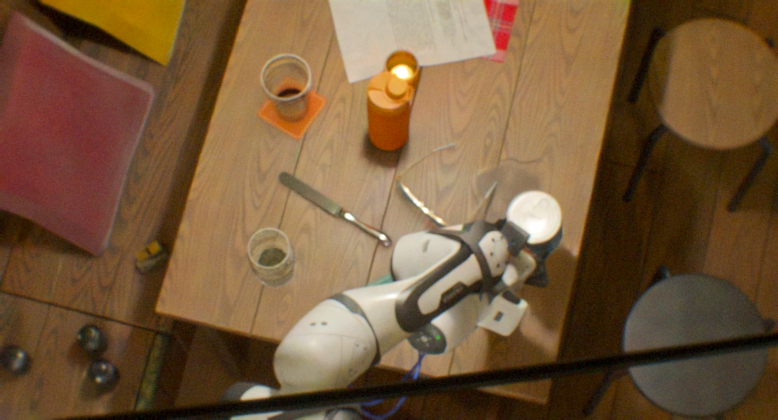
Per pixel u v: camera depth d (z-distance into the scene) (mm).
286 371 1985
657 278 3055
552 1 2818
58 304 2978
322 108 2764
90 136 2934
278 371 1999
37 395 2923
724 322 2932
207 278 2675
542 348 2622
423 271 2219
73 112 2910
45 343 2954
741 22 3611
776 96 3071
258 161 2738
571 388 3356
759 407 3329
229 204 2715
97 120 2948
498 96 2764
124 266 2998
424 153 2734
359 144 2743
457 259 2142
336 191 2717
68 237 2950
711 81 3084
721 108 3066
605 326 3396
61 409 2914
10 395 2924
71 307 2975
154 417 936
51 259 3006
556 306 2644
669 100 3074
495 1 2820
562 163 2722
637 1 3971
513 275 2384
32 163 2843
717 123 3056
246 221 2705
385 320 2059
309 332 1996
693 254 3440
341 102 2768
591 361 975
